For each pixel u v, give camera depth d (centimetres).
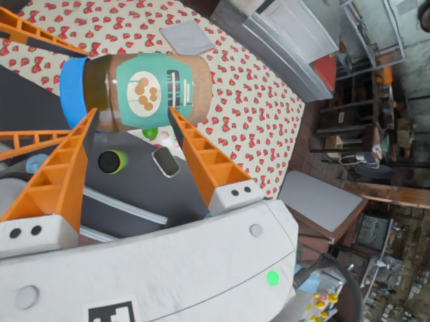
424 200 152.9
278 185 75.9
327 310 114.4
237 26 66.5
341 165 275.4
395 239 280.4
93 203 40.4
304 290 18.6
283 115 77.1
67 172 5.9
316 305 92.9
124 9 41.0
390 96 141.6
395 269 226.1
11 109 27.1
